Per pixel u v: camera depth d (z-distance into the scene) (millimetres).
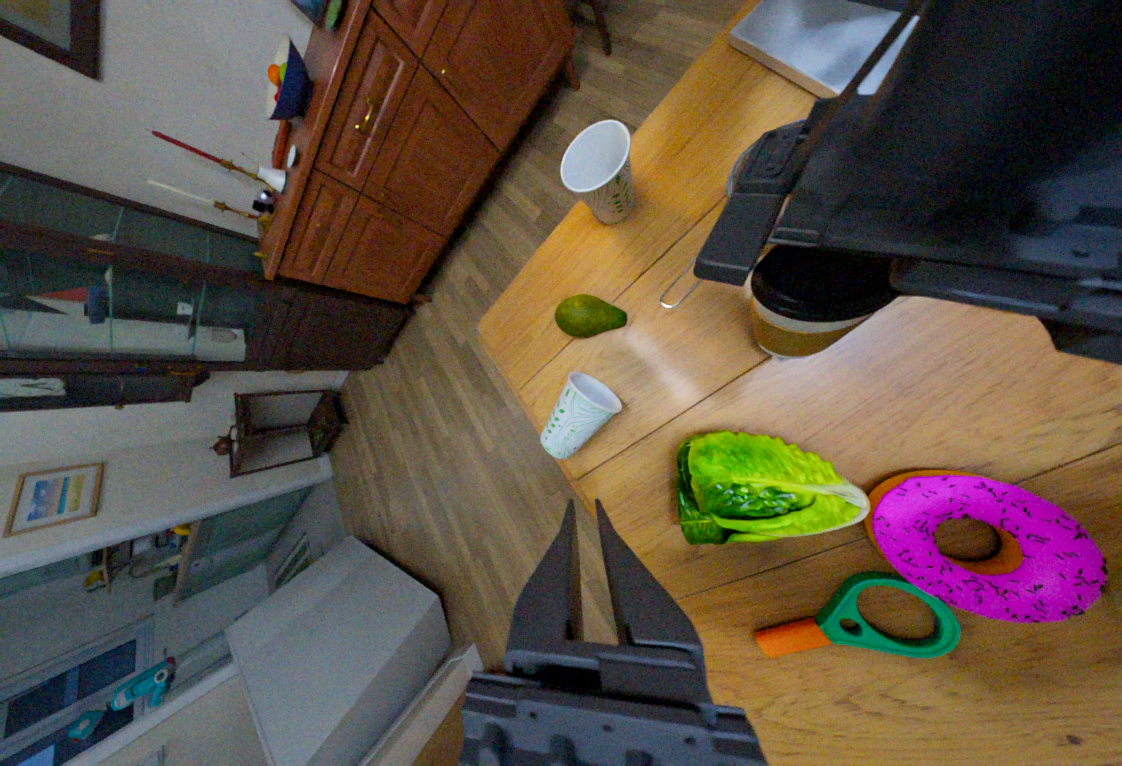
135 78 825
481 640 1394
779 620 257
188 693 1374
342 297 1453
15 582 1764
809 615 245
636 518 338
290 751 960
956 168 67
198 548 2388
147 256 907
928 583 190
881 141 77
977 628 192
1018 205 62
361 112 871
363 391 2311
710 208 311
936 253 68
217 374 1789
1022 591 167
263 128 1070
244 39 886
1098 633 163
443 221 1349
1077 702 165
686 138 329
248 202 1219
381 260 1323
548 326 430
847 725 226
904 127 71
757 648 264
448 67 900
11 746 2084
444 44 851
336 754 1003
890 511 203
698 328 312
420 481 1771
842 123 95
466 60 912
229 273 1084
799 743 242
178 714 1321
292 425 2585
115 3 716
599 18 1033
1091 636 165
